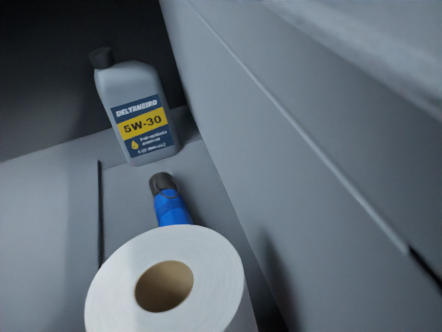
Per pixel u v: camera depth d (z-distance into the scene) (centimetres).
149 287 27.7
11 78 80.9
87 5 76.6
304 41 14.8
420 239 11.2
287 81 18.1
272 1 17.2
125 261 27.9
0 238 67.5
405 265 12.6
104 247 62.1
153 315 23.8
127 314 24.3
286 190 24.9
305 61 15.3
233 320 23.0
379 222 13.4
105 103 68.6
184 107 93.9
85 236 63.4
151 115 71.6
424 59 10.2
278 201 28.2
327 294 23.1
